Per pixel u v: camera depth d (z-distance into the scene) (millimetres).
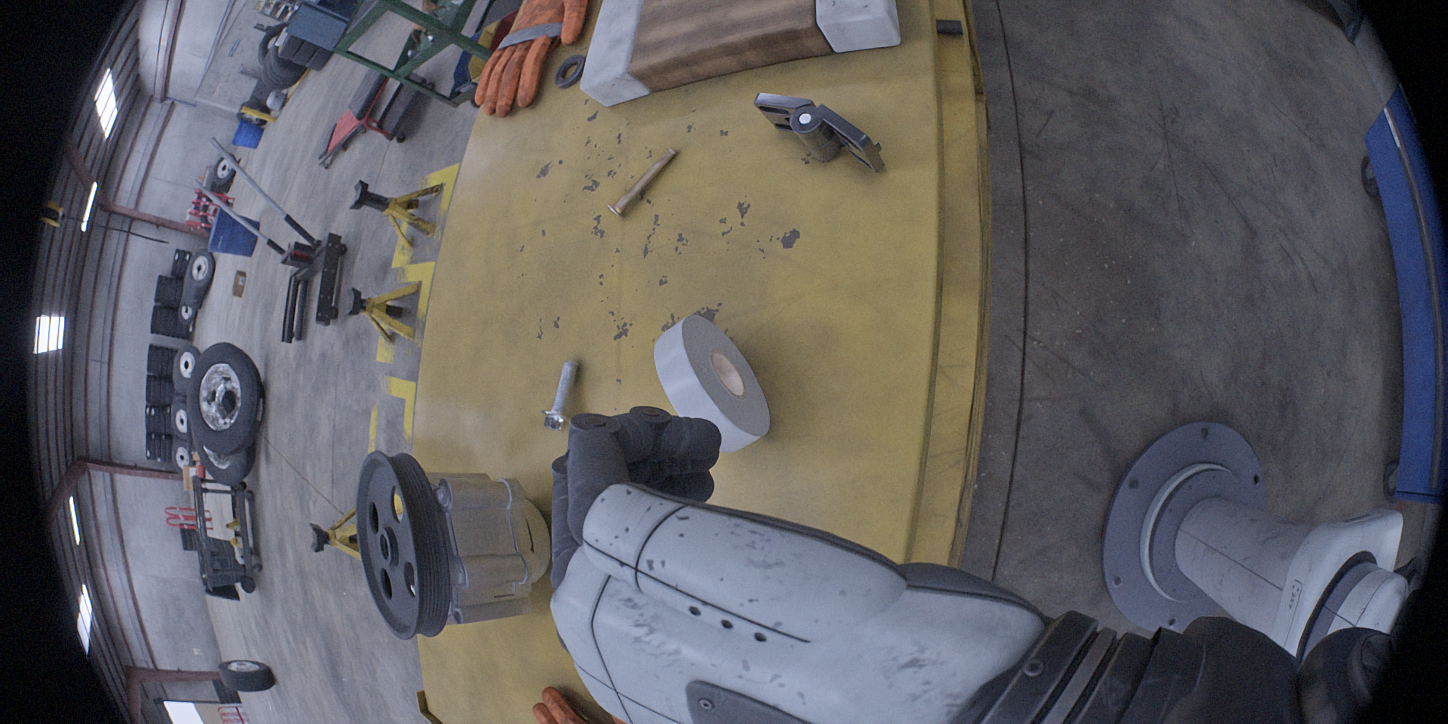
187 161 9842
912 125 317
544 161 462
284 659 3416
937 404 692
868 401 312
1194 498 770
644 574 99
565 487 148
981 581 87
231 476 3363
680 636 96
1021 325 1117
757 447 339
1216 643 55
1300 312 738
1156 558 793
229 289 5772
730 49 349
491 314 465
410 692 2021
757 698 87
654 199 397
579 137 445
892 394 307
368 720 2323
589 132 440
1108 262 1031
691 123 392
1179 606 803
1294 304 751
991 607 80
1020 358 1113
